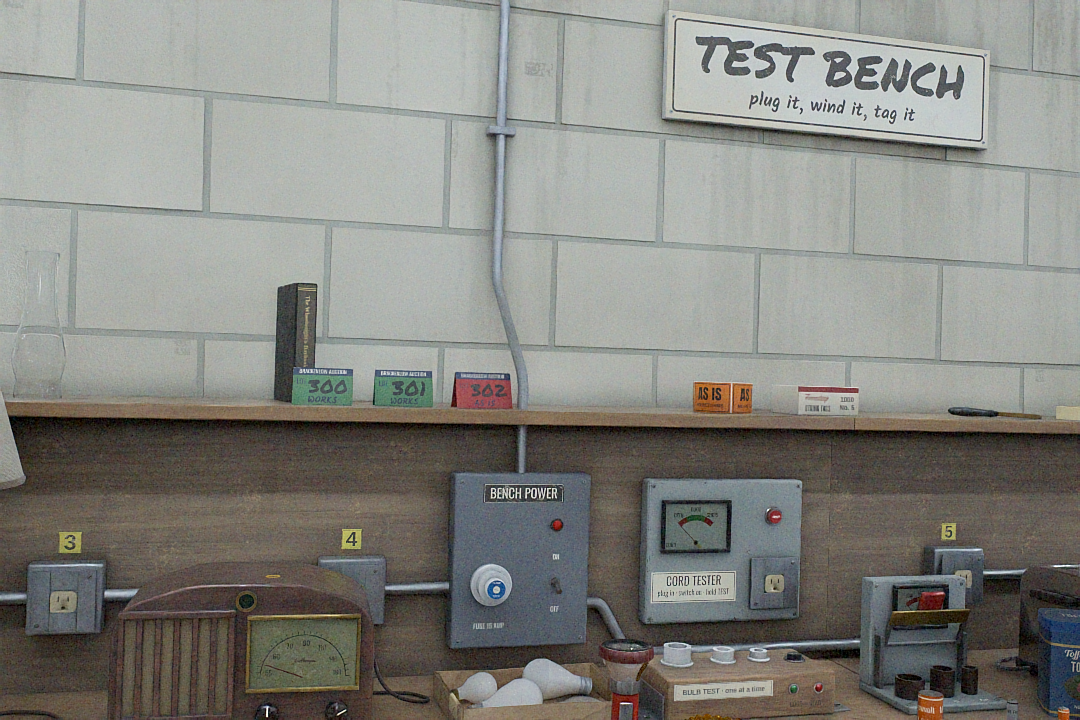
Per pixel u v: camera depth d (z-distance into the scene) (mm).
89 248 1764
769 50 2063
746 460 1834
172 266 1798
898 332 2162
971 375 2207
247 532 1617
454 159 1924
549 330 1972
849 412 1870
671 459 1798
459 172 1927
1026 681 1760
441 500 1695
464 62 1929
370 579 1623
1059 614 1620
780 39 2069
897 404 2161
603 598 1766
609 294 2001
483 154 1938
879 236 2151
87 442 1559
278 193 1844
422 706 1535
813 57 2088
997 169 2228
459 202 1927
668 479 1773
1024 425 1897
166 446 1587
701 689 1501
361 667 1379
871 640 1664
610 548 1769
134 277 1782
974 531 1954
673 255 2034
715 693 1507
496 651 1718
